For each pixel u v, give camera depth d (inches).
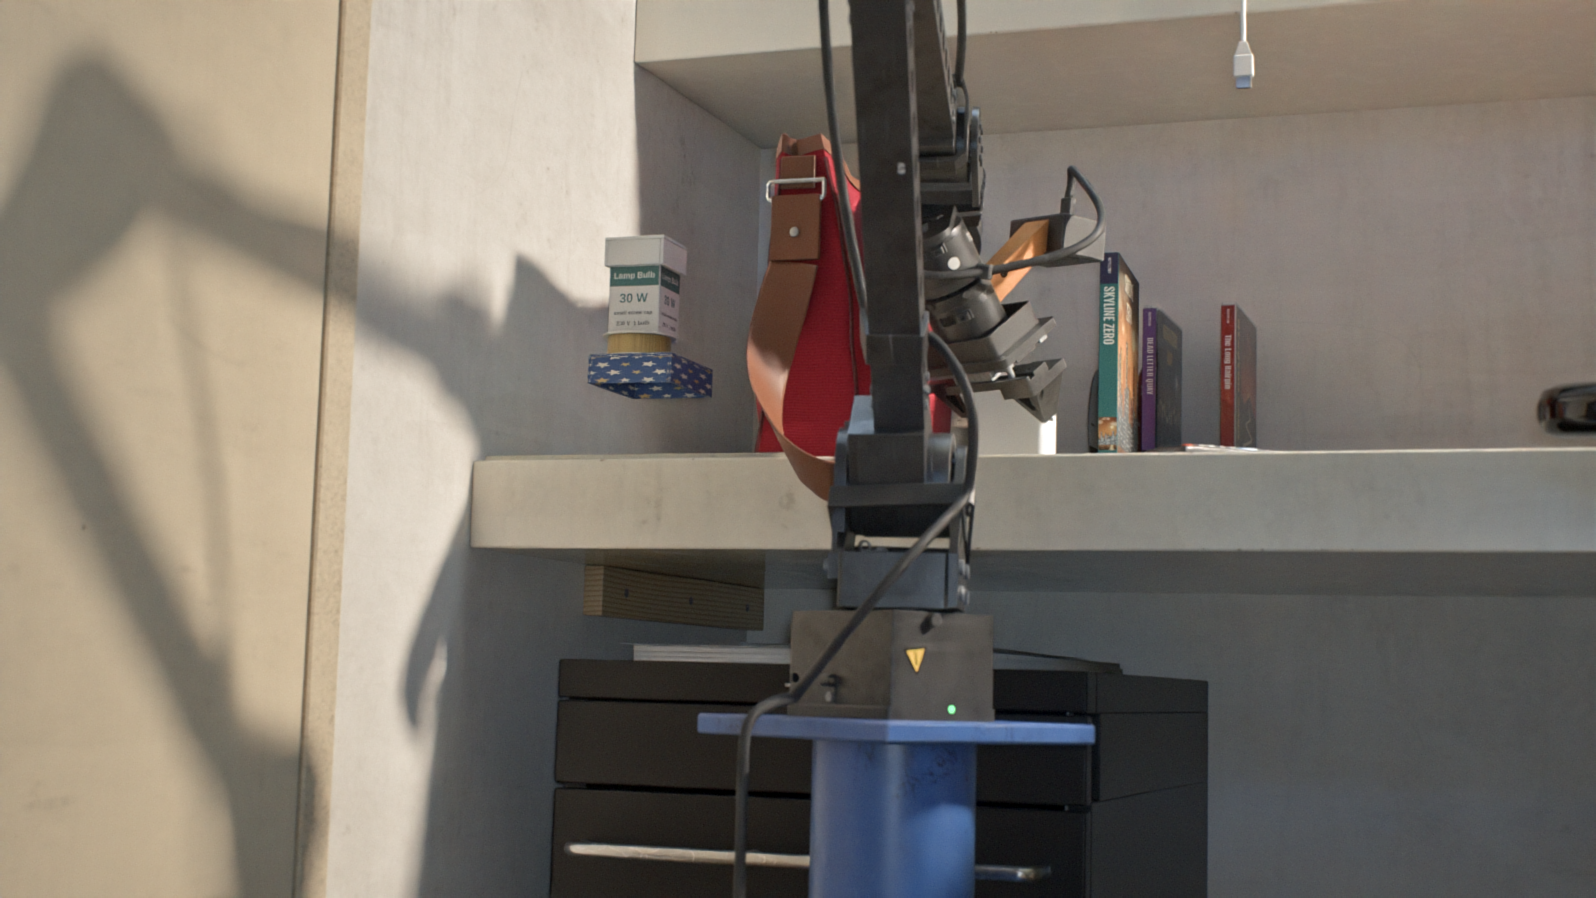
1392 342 81.05
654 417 80.05
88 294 48.86
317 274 57.78
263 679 55.15
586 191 74.80
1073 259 67.48
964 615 52.34
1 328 46.15
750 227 89.66
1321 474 57.83
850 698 51.73
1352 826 79.50
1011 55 76.53
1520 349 79.43
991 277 64.63
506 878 68.54
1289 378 82.22
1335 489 57.66
